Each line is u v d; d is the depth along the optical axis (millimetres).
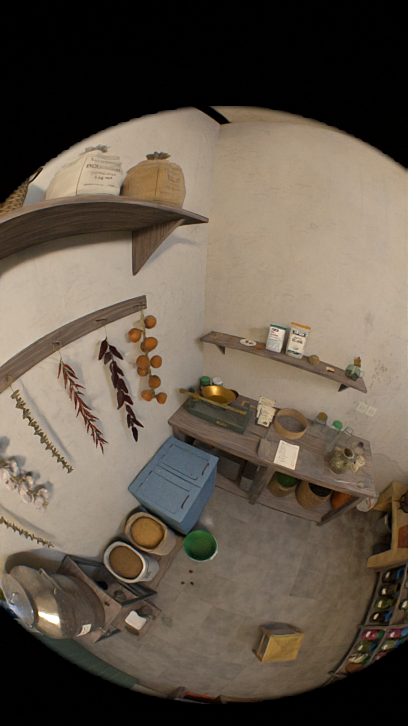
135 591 765
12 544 239
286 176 451
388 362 915
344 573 1057
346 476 1069
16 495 342
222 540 1441
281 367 1340
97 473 819
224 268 1055
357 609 650
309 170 349
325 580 1048
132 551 930
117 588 730
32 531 386
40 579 208
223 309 1253
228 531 1512
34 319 334
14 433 352
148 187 250
